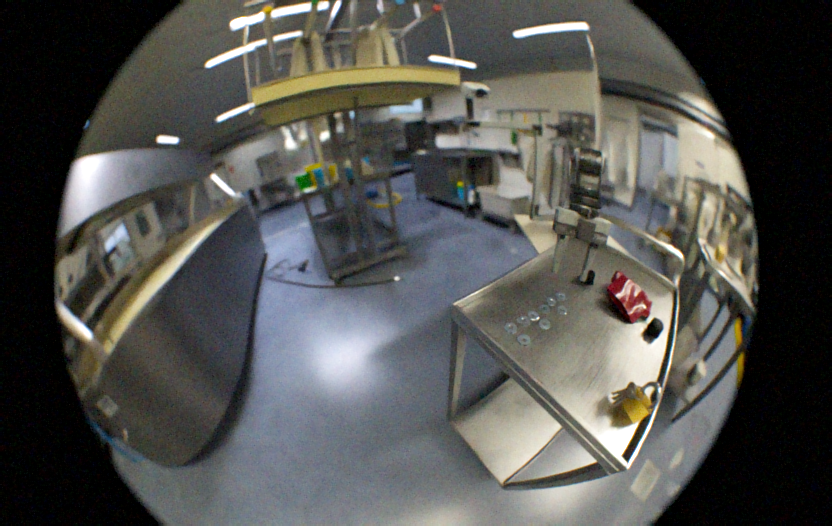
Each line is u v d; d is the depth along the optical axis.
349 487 0.616
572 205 0.304
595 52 1.375
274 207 5.830
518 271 0.457
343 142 5.672
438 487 0.600
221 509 0.302
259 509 0.412
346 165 1.688
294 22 1.217
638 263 0.388
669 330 0.210
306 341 1.404
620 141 2.320
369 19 1.655
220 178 6.721
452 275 1.838
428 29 2.134
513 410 0.728
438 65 4.122
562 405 0.197
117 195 0.395
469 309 0.402
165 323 0.544
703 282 0.255
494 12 1.341
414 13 1.590
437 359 1.186
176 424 0.436
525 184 2.314
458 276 1.815
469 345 1.232
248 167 4.846
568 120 1.403
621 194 2.848
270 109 0.658
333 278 1.889
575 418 0.176
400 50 3.032
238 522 0.280
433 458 0.723
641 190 3.852
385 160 6.228
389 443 0.807
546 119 1.623
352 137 1.407
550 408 0.218
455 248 2.216
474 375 1.059
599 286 0.379
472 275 1.800
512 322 0.357
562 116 1.436
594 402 0.193
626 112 1.814
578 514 0.261
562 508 0.334
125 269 0.573
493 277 1.737
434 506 0.523
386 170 1.764
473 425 0.715
